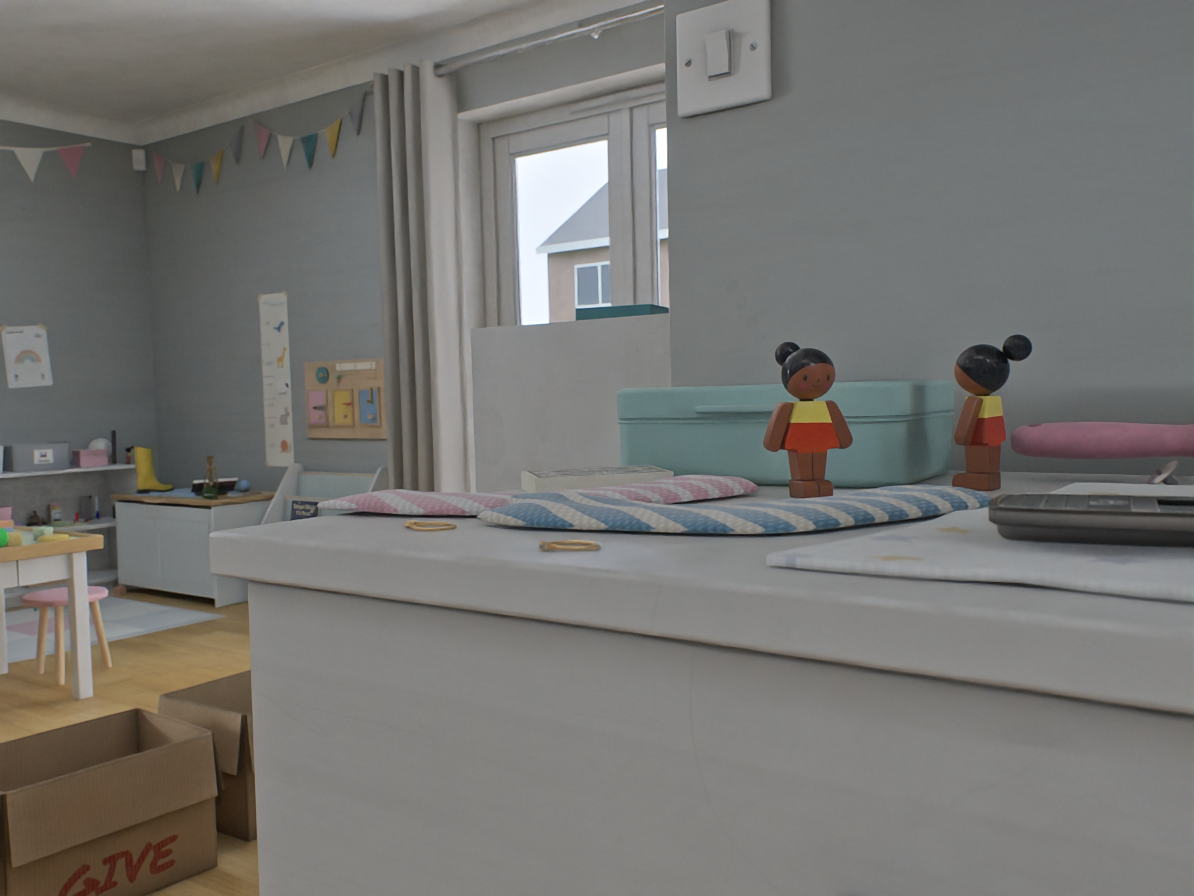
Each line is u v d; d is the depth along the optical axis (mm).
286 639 501
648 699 378
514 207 4405
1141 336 705
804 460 592
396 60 4459
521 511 490
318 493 4864
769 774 351
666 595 356
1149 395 704
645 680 378
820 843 341
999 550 380
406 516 555
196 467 5540
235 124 5164
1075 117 721
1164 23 688
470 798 434
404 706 455
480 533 479
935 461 694
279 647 504
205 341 5425
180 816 2028
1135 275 705
